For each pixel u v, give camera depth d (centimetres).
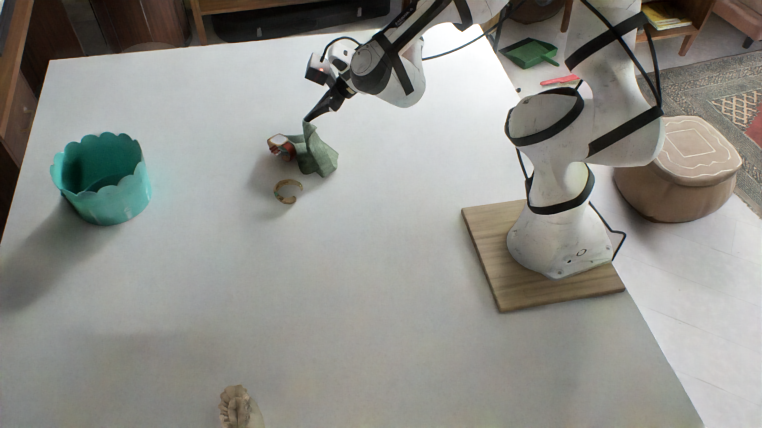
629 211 252.9
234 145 148.0
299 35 336.4
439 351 111.8
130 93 160.7
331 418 103.1
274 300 118.6
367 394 106.1
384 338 113.4
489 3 109.0
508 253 125.0
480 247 125.9
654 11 322.5
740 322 218.3
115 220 129.5
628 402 105.9
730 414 195.7
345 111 157.2
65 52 286.3
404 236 129.7
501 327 115.3
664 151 235.2
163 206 134.5
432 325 115.4
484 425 102.7
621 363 110.8
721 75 315.5
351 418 103.2
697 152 234.7
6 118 181.4
